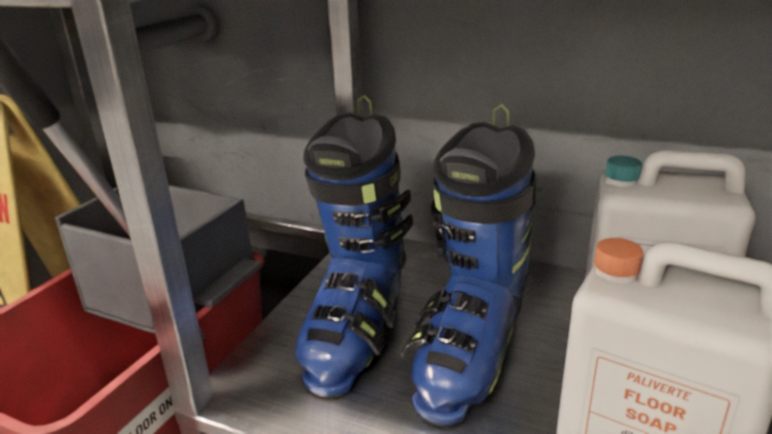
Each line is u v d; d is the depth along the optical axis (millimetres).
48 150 1369
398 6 1045
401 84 1105
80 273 932
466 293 783
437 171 724
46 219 1132
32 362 926
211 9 1202
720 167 776
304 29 1137
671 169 977
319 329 798
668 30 894
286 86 1208
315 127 1222
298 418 767
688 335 540
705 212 756
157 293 696
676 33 891
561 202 1077
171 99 1347
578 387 627
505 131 771
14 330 894
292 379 833
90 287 936
